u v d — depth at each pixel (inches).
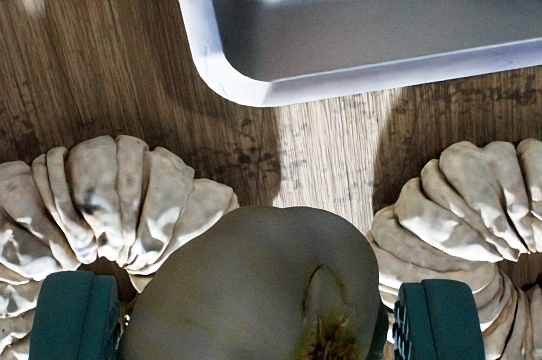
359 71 14.90
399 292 8.60
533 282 18.99
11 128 16.94
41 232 16.87
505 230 17.07
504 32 14.85
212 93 16.73
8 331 17.90
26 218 16.71
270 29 15.42
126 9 15.91
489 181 16.82
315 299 8.00
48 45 16.19
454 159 16.86
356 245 8.33
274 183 17.67
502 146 16.92
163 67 16.45
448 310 8.18
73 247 16.98
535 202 16.90
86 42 16.18
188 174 16.91
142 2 15.86
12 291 17.52
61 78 16.50
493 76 16.73
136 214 16.74
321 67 14.95
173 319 7.73
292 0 15.60
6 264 16.99
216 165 17.45
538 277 18.94
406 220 17.22
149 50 16.29
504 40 14.78
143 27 16.08
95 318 8.05
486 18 15.03
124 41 16.19
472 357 7.87
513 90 16.88
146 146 16.87
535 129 17.28
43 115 16.84
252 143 17.24
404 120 17.11
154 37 16.18
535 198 16.87
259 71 15.01
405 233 17.42
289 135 17.19
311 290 7.97
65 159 16.89
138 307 8.16
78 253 17.04
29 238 16.89
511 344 18.45
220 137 17.16
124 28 16.08
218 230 8.04
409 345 8.05
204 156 17.35
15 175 16.77
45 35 16.10
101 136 16.66
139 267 17.27
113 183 16.58
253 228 8.01
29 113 16.81
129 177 16.50
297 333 7.87
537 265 18.79
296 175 17.60
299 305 7.87
